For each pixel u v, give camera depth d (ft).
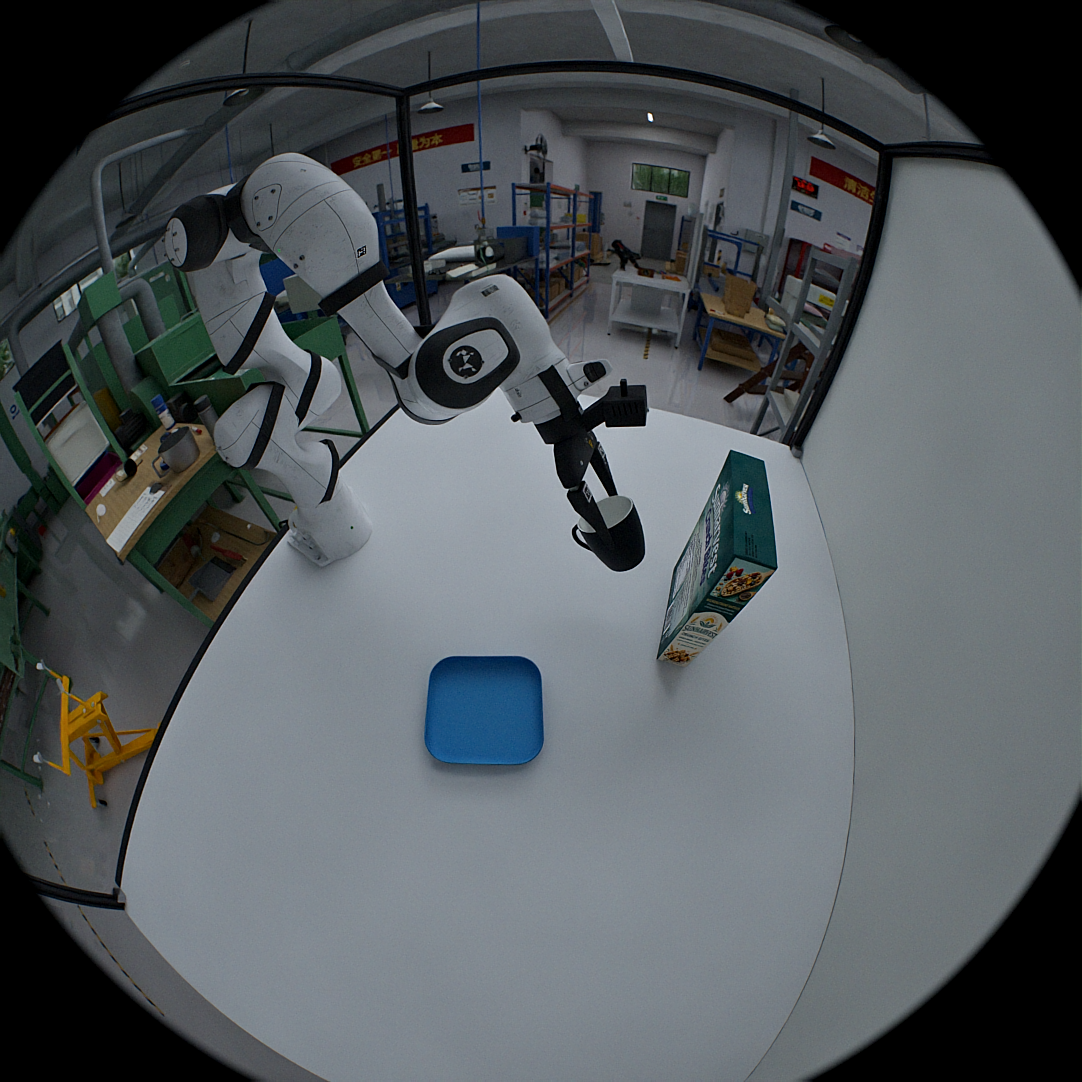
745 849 1.192
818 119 0.714
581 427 1.385
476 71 1.139
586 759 1.576
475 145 12.709
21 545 4.062
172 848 0.920
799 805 1.282
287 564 2.304
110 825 1.856
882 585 1.622
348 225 0.775
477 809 1.420
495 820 1.388
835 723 1.537
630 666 1.880
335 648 1.925
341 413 8.599
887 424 1.681
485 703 1.756
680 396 8.982
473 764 1.561
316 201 0.666
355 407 6.105
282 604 2.096
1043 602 0.364
